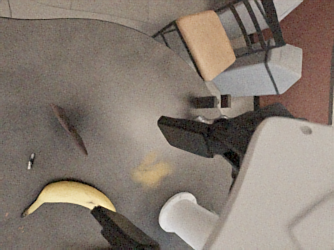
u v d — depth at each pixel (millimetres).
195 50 793
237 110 1814
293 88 1534
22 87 201
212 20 861
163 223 354
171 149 370
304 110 1433
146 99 331
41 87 220
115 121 297
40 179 220
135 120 319
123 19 1021
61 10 778
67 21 233
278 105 89
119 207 303
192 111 402
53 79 231
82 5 848
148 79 332
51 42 222
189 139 102
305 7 1338
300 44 1394
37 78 215
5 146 189
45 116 227
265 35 1757
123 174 307
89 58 263
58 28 225
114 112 295
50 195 206
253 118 86
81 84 259
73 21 239
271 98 1815
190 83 396
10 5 652
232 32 1416
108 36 279
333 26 1202
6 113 189
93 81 271
